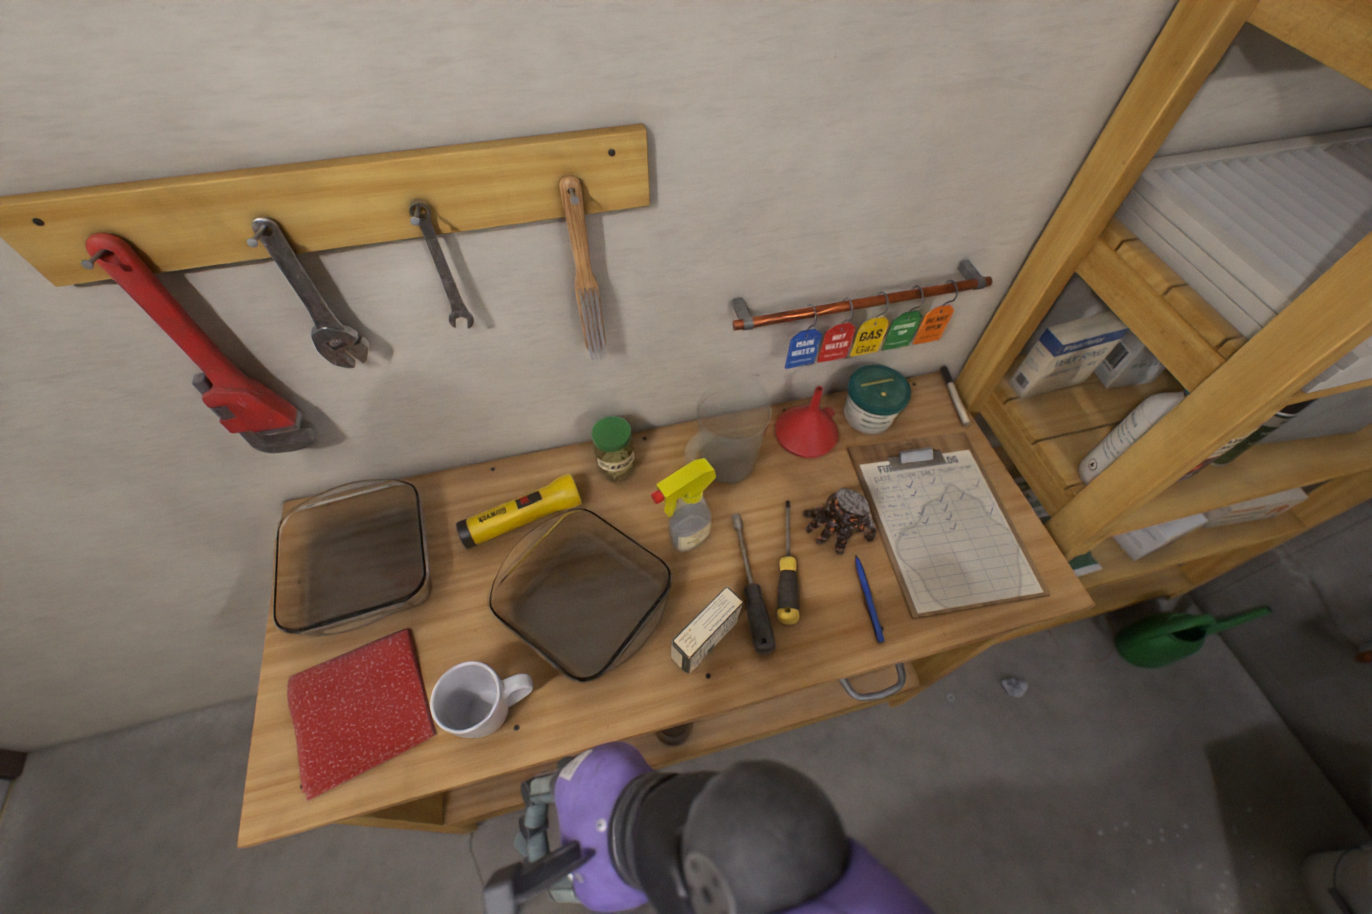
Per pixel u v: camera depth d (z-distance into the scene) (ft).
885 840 4.861
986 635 2.918
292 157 1.904
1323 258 2.452
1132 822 4.970
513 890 1.016
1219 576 5.755
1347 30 1.893
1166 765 5.217
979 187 2.738
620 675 2.773
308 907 4.539
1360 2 1.852
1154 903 4.666
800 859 0.800
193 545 3.375
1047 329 3.436
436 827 4.082
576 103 1.993
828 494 3.346
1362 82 1.884
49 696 4.371
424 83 1.833
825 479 3.402
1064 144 2.664
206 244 1.993
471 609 2.933
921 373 3.881
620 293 2.698
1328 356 2.029
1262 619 5.446
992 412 3.919
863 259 2.918
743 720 4.544
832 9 1.962
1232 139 2.905
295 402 2.723
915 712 5.417
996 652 5.738
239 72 1.693
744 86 2.091
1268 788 5.134
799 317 2.867
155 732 5.190
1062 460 3.512
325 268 2.237
